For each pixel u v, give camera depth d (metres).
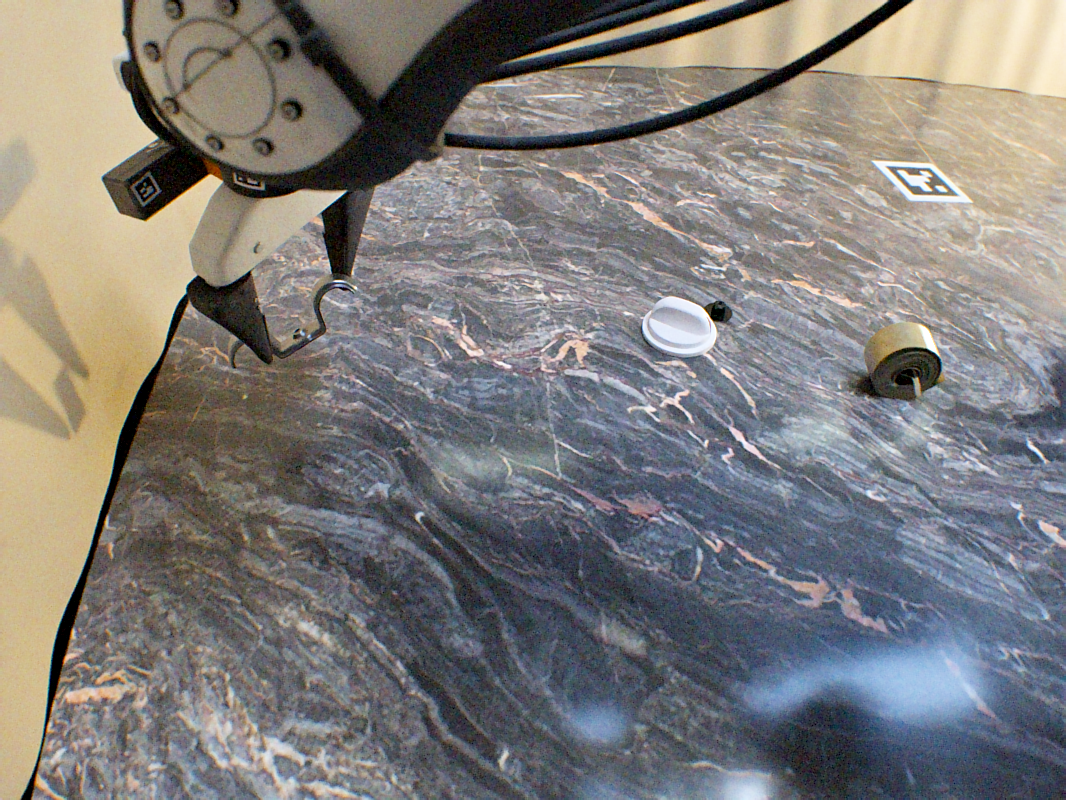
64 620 0.737
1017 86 1.000
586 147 0.746
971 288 0.557
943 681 0.309
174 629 0.342
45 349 0.359
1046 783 0.261
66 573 0.350
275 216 0.320
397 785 0.287
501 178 0.694
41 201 0.353
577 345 0.505
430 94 0.137
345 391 0.475
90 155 0.410
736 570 0.368
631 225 0.624
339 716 0.311
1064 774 0.262
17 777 0.263
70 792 0.270
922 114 0.867
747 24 0.915
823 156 0.742
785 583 0.360
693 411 0.455
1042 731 0.281
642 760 0.295
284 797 0.280
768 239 0.608
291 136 0.141
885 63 0.966
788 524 0.388
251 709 0.312
